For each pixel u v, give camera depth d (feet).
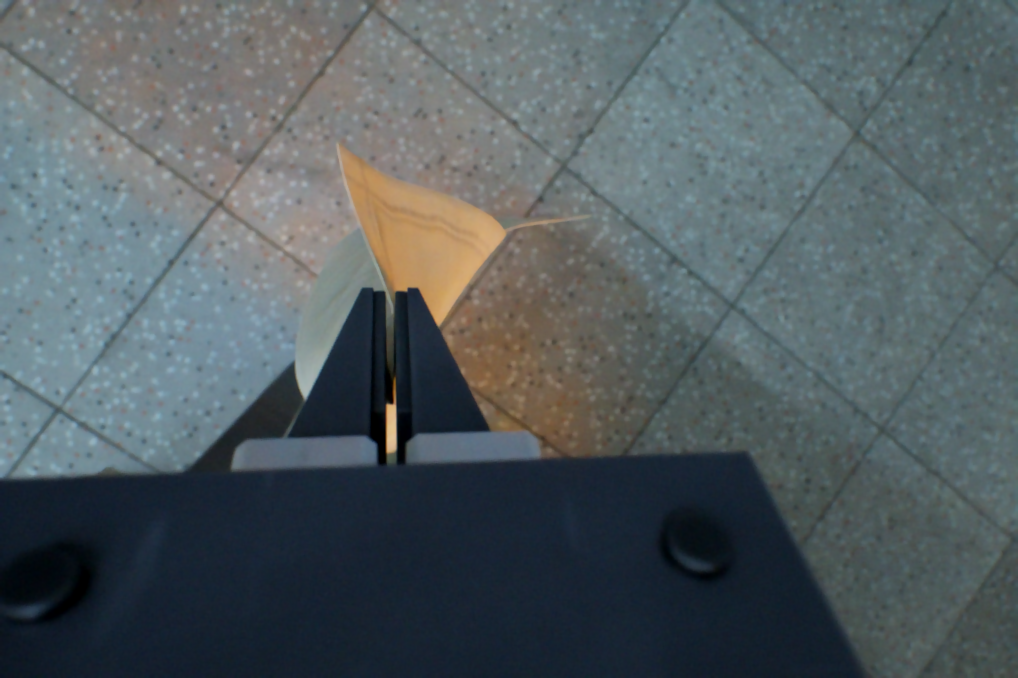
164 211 3.087
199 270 3.132
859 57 3.662
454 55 3.274
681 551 0.199
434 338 0.364
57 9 2.956
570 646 0.180
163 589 0.182
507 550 0.201
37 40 2.950
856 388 3.795
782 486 3.752
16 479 0.204
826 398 3.764
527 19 3.326
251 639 0.174
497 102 3.327
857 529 3.857
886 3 3.669
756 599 0.196
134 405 3.120
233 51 3.096
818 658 0.184
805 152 3.641
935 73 3.754
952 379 3.905
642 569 0.201
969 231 3.859
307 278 3.221
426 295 0.472
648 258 3.522
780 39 3.573
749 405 3.682
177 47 3.053
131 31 3.015
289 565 0.191
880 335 3.799
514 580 0.194
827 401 3.766
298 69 3.151
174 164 3.085
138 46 3.024
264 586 0.185
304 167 3.187
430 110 3.273
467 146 3.316
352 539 0.199
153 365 3.123
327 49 3.168
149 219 3.078
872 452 3.841
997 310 3.929
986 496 4.002
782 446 3.735
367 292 0.393
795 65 3.598
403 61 3.235
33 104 2.962
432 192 0.510
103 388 3.091
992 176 3.863
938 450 3.920
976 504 3.993
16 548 0.186
